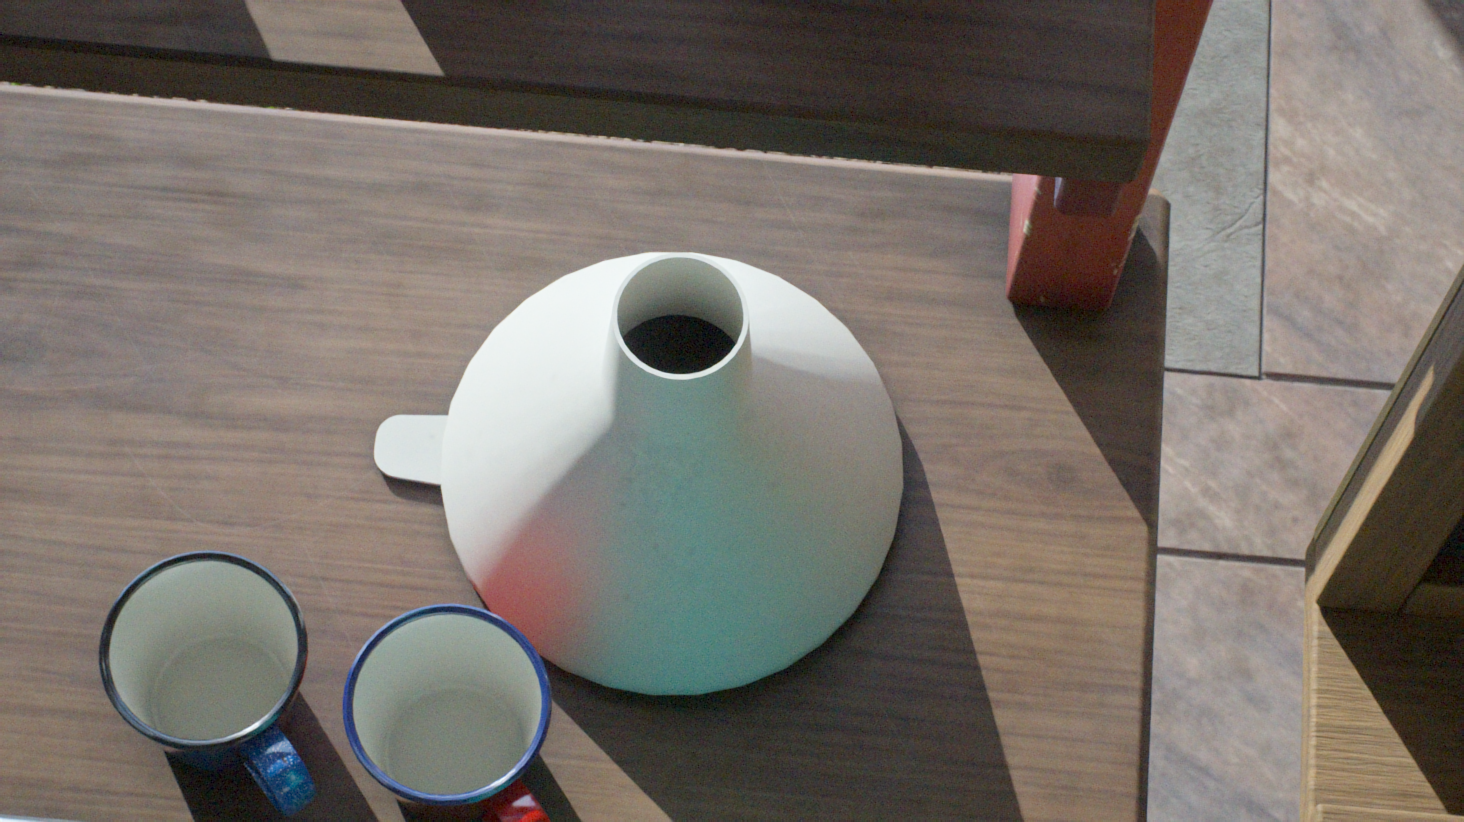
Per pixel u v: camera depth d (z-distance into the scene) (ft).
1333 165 7.137
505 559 3.563
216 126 3.810
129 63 2.529
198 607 3.529
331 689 3.579
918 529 3.666
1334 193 7.114
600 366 3.444
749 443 3.441
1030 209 3.550
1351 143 7.157
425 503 3.657
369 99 2.551
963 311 3.760
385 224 3.774
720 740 3.573
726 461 3.432
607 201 3.793
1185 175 7.117
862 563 3.600
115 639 3.430
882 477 3.623
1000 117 2.519
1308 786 3.208
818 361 3.588
